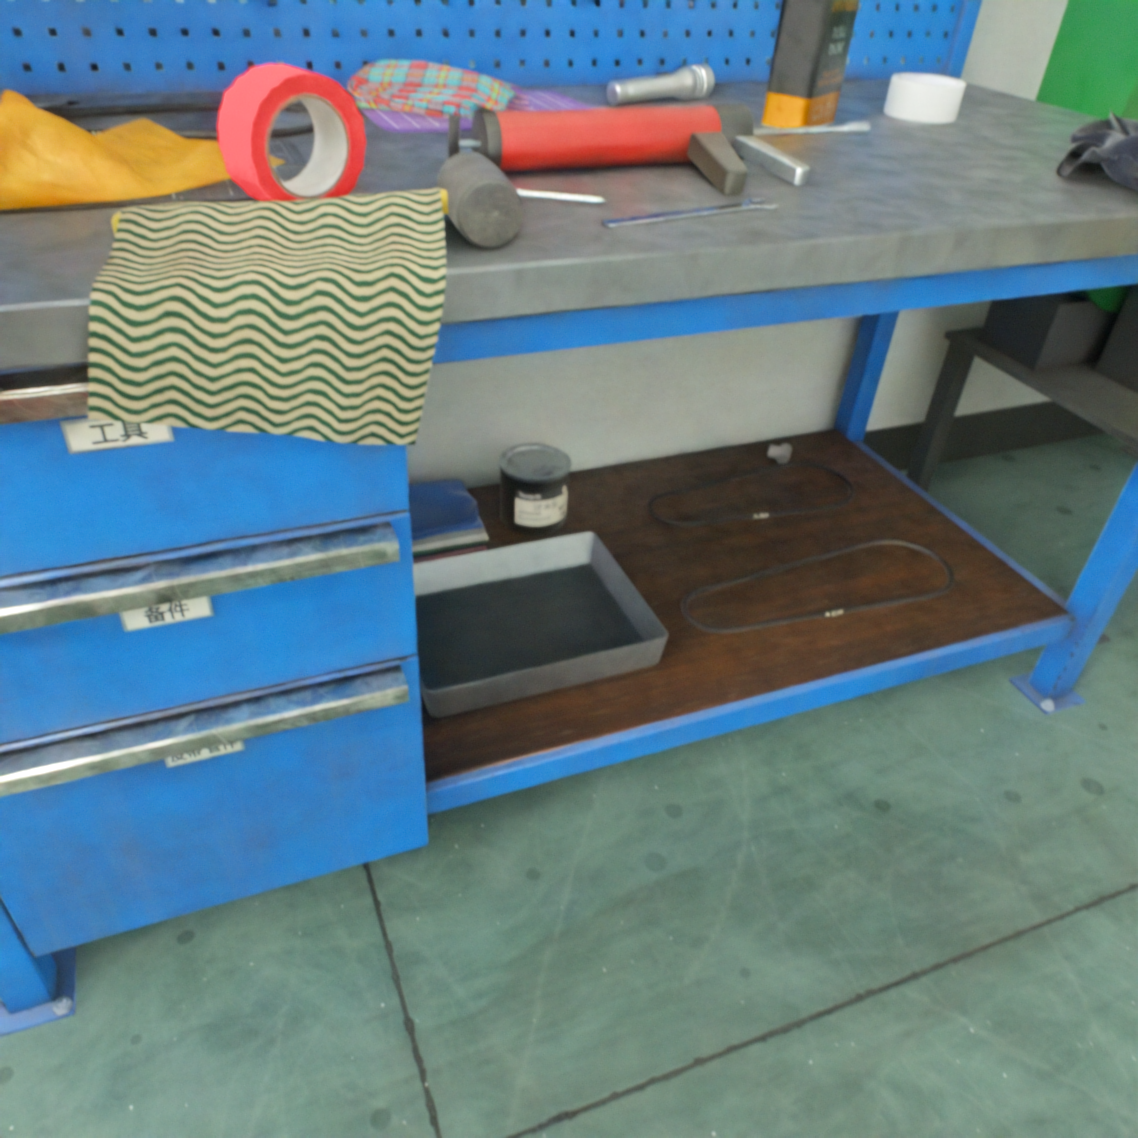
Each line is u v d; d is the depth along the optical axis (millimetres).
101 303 639
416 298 714
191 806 979
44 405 652
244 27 1185
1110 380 1715
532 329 814
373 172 935
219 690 902
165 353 663
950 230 878
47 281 659
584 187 929
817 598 1501
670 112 976
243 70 1212
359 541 830
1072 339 1715
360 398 733
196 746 888
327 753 1007
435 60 1289
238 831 1027
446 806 1177
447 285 725
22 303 625
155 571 781
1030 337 1719
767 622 1431
